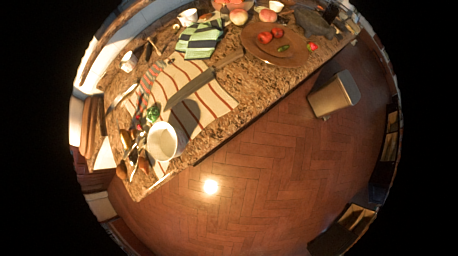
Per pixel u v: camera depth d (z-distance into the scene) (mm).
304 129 1208
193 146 300
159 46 363
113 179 1076
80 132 169
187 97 320
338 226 725
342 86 659
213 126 308
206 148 303
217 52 346
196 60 340
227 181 1131
